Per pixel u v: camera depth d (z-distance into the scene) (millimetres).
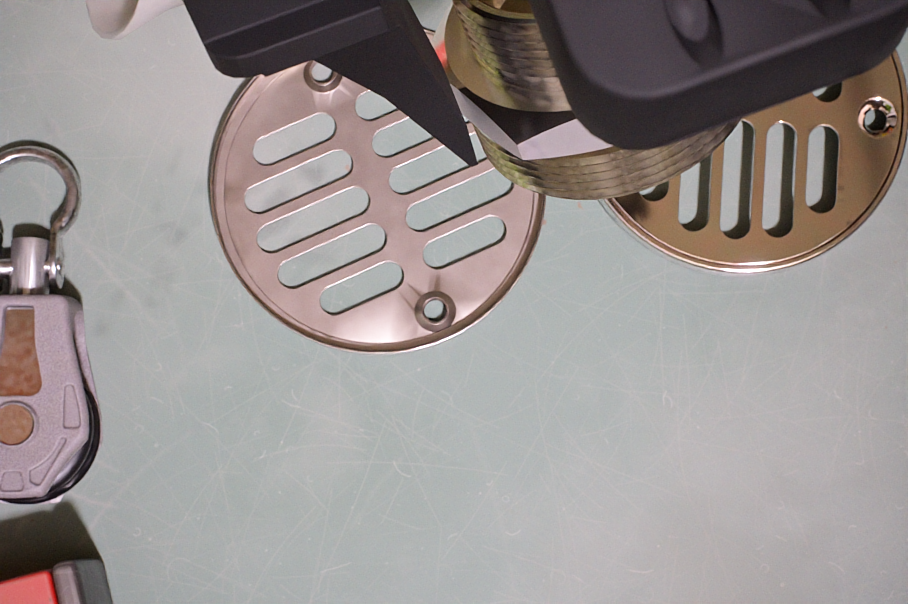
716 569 637
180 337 645
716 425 643
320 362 645
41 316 615
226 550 637
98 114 654
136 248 649
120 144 653
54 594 587
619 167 388
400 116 651
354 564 637
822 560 638
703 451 642
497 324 646
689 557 638
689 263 638
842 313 647
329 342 640
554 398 644
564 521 639
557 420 643
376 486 640
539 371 645
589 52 239
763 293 648
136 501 639
